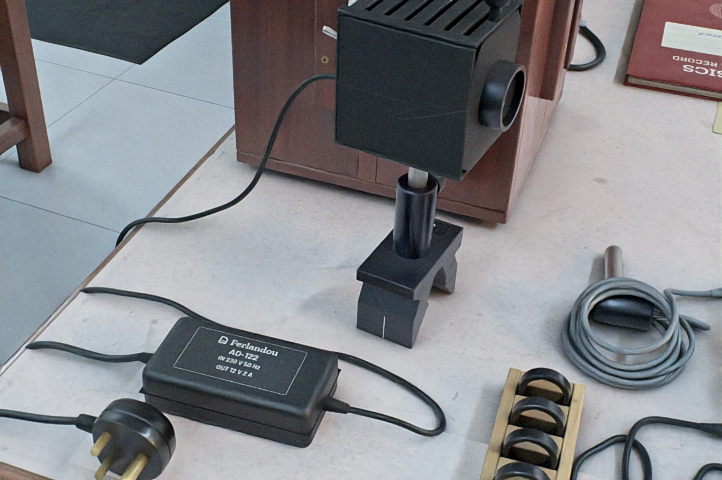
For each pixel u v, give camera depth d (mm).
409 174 603
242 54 733
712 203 787
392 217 754
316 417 562
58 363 615
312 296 676
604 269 713
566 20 707
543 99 775
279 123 657
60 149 2461
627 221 762
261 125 764
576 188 796
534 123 756
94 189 2327
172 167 2416
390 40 523
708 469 563
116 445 531
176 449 563
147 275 687
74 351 615
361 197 774
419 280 612
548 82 738
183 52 2913
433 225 624
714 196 795
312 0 689
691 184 808
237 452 563
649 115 898
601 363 617
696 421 596
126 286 676
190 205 756
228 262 702
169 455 535
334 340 641
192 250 711
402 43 521
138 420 522
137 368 614
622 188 799
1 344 1896
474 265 710
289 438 561
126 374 609
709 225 762
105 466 533
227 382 562
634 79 940
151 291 673
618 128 877
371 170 752
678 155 844
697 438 586
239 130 774
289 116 750
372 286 634
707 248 738
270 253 712
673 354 616
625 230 752
